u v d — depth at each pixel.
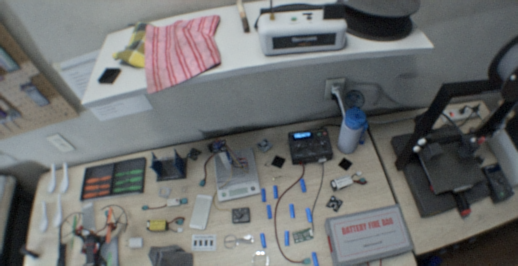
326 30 0.462
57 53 0.560
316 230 0.871
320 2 0.610
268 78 0.859
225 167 0.947
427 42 0.539
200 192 0.934
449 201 0.905
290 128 1.075
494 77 0.598
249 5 0.603
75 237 0.825
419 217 0.930
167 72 0.476
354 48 0.518
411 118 1.154
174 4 0.566
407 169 0.973
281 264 0.815
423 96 1.122
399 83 1.013
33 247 0.788
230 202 0.917
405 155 0.924
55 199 0.897
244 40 0.530
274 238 0.857
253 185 0.929
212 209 0.903
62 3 0.460
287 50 0.491
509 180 0.984
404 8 0.493
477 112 1.149
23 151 0.821
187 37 0.480
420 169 0.971
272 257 0.825
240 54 0.507
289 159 1.004
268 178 0.965
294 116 1.066
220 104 0.913
